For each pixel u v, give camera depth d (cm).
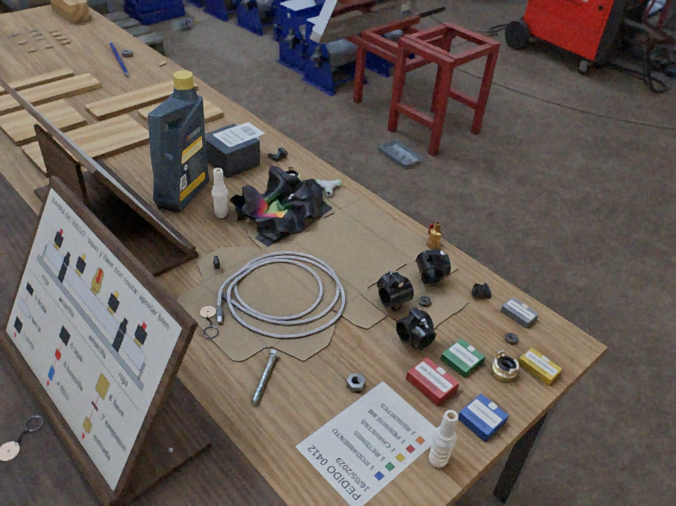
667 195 309.6
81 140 170.0
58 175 132.5
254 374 115.2
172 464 99.3
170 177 144.3
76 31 229.5
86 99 190.9
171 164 143.4
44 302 107.7
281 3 382.2
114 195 152.6
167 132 141.6
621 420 205.7
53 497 95.3
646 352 229.2
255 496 97.3
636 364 224.6
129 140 171.4
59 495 95.6
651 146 346.2
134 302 91.6
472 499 181.7
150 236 141.6
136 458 90.7
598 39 391.7
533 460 192.6
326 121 346.9
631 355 227.7
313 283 134.2
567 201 300.7
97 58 213.2
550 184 311.2
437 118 311.8
